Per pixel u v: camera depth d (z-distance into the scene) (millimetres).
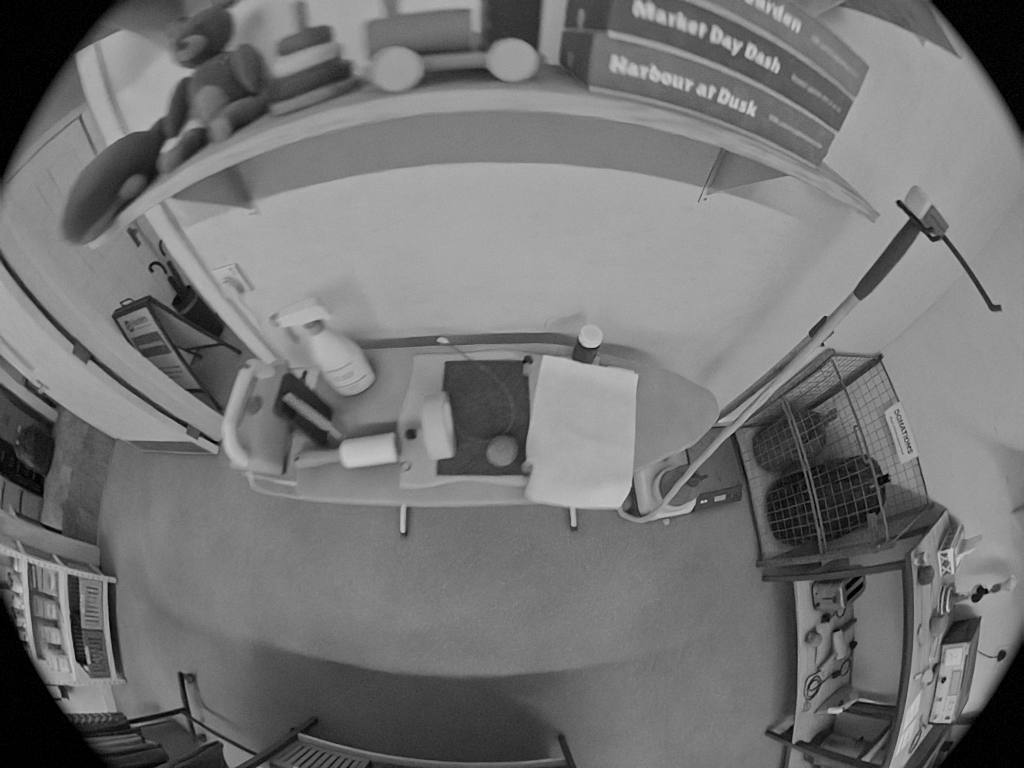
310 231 465
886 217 381
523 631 1117
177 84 107
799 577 960
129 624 629
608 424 616
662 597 1193
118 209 127
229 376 1587
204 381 1553
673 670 1013
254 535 1175
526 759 796
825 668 692
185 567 989
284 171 351
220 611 934
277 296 585
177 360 1136
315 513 1280
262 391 526
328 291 603
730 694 910
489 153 398
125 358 693
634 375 659
